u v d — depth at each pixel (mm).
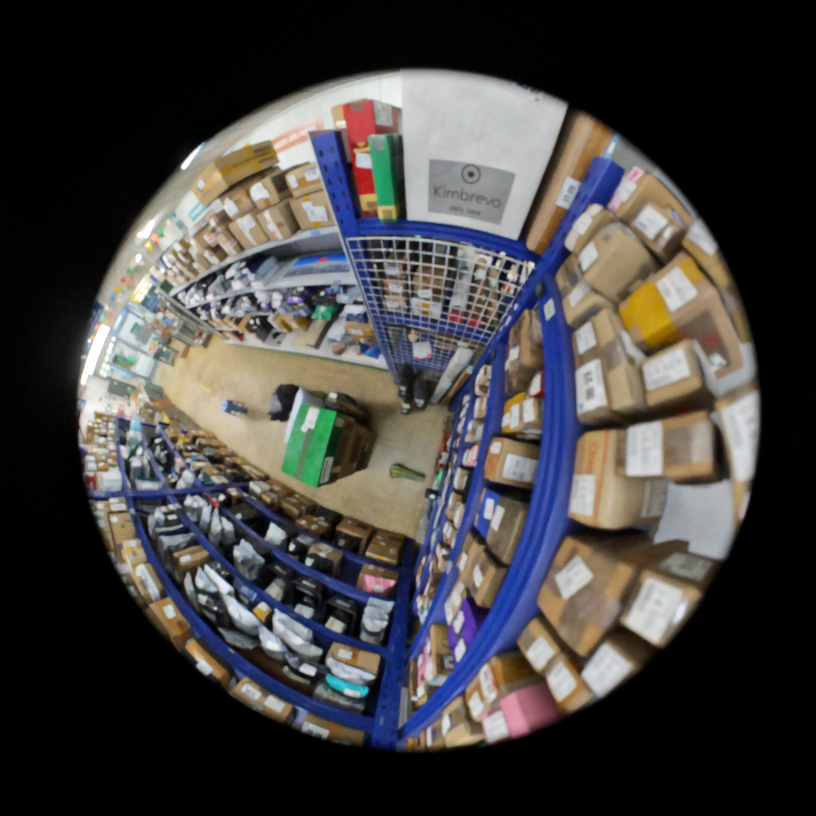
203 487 830
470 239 407
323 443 881
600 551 107
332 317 1185
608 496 128
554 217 213
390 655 340
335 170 207
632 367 125
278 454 1839
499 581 283
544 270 310
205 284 841
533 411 325
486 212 297
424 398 1518
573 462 205
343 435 1064
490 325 761
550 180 152
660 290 70
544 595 140
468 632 223
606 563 90
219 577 329
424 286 707
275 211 370
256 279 823
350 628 554
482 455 563
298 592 617
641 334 112
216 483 1003
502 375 621
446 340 1303
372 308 852
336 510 1694
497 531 322
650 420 125
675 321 62
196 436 1494
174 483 663
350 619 624
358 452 1435
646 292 92
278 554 746
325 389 2037
